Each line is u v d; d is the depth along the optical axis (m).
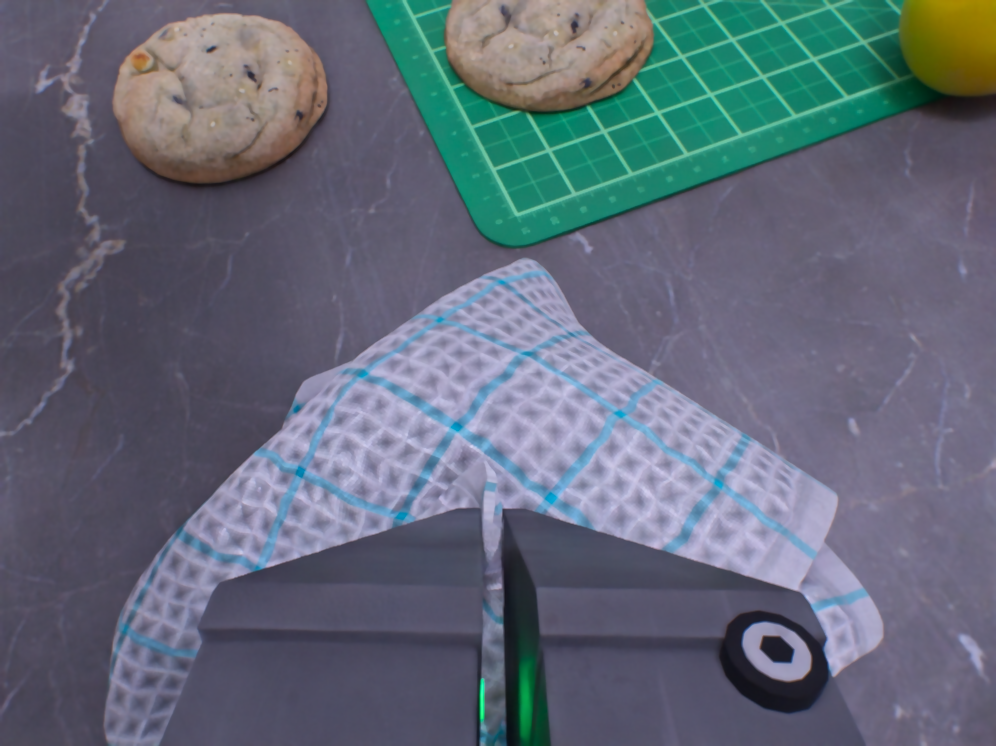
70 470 0.229
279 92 0.272
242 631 0.057
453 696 0.054
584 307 0.245
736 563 0.154
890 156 0.267
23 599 0.212
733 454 0.171
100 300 0.258
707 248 0.253
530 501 0.161
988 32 0.229
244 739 0.051
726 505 0.159
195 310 0.254
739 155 0.268
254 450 0.229
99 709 0.197
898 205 0.257
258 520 0.171
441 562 0.074
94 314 0.255
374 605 0.059
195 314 0.253
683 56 0.293
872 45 0.290
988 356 0.229
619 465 0.161
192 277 0.260
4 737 0.196
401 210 0.268
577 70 0.270
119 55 0.315
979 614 0.196
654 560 0.078
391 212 0.268
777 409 0.225
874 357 0.231
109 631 0.207
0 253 0.270
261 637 0.058
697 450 0.168
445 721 0.052
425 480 0.168
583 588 0.061
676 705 0.054
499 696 0.153
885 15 0.297
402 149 0.282
